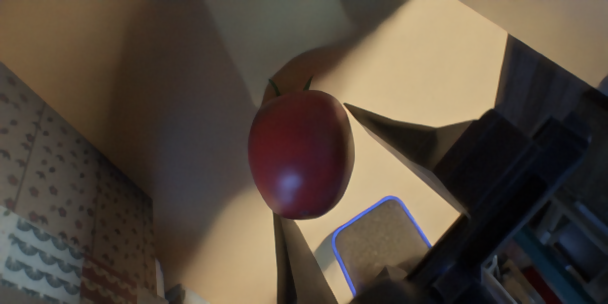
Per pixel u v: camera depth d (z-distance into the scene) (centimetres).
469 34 23.3
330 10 17.5
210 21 15.1
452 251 11.3
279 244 17.0
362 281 27.7
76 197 13.3
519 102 161.9
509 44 130.6
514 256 361.0
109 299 12.1
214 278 27.2
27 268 9.5
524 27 13.1
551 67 155.6
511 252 343.2
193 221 22.2
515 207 11.8
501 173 10.3
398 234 29.0
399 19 19.8
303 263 17.0
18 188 10.8
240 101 18.3
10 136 11.4
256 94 18.5
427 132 13.2
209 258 25.3
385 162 28.1
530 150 10.1
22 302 8.9
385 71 21.9
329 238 31.5
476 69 26.1
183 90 16.5
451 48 23.4
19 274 9.1
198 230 22.9
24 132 12.1
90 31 13.2
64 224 12.0
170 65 15.5
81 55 13.6
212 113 18.0
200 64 16.1
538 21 11.8
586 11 9.1
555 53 12.6
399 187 31.7
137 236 16.3
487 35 24.3
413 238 28.4
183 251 23.5
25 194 10.9
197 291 27.2
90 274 11.7
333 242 30.3
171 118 17.1
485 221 11.1
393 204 30.8
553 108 183.1
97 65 14.1
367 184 28.9
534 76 153.6
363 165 27.0
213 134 18.8
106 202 15.0
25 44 12.5
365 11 18.5
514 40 130.5
